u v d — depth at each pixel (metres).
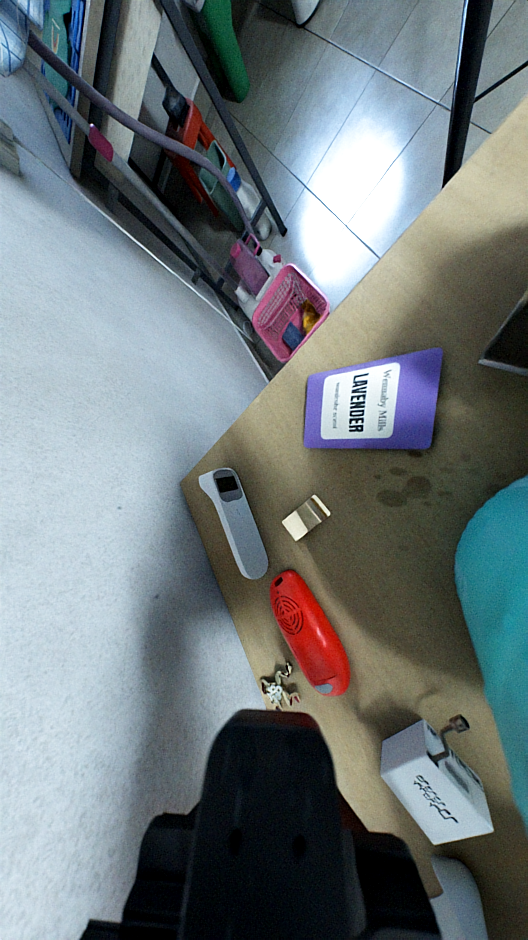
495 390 0.123
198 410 0.509
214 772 0.068
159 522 0.292
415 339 0.144
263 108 1.151
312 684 0.188
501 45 0.647
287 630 0.196
